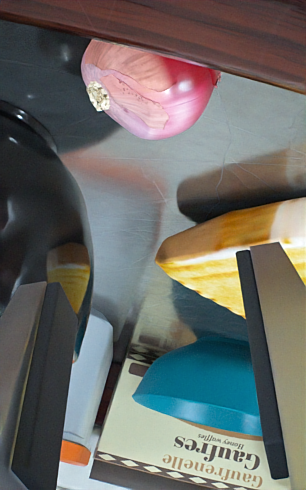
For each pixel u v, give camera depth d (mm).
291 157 197
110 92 142
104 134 214
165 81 135
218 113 185
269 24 92
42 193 182
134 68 135
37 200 179
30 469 63
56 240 181
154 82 135
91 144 222
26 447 64
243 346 416
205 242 236
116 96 142
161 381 398
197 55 104
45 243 176
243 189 225
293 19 90
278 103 172
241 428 474
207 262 244
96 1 97
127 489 584
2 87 200
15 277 165
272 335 67
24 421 68
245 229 222
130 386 536
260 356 68
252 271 79
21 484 64
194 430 528
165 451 519
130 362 544
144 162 225
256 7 90
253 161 205
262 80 108
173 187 238
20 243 169
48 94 198
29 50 178
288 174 207
